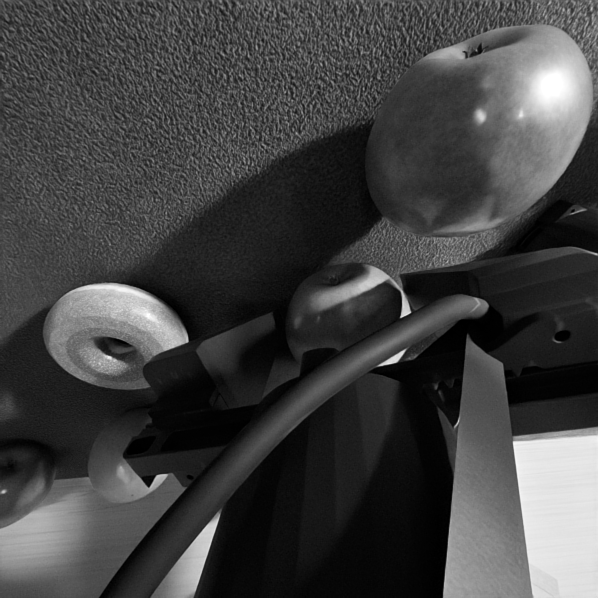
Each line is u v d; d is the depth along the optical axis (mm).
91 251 171
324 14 115
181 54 119
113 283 173
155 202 156
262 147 143
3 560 333
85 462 334
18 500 257
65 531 354
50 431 288
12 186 146
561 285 66
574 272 68
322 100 133
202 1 110
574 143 88
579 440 433
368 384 59
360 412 52
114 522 361
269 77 126
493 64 79
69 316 158
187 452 90
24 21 110
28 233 161
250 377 126
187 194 154
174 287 191
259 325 143
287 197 159
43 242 165
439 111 86
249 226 168
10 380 237
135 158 142
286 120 137
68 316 158
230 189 155
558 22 122
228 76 125
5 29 111
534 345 63
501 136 82
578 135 87
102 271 180
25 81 121
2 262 171
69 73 120
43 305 193
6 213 154
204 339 109
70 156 139
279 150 144
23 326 202
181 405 100
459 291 86
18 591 311
